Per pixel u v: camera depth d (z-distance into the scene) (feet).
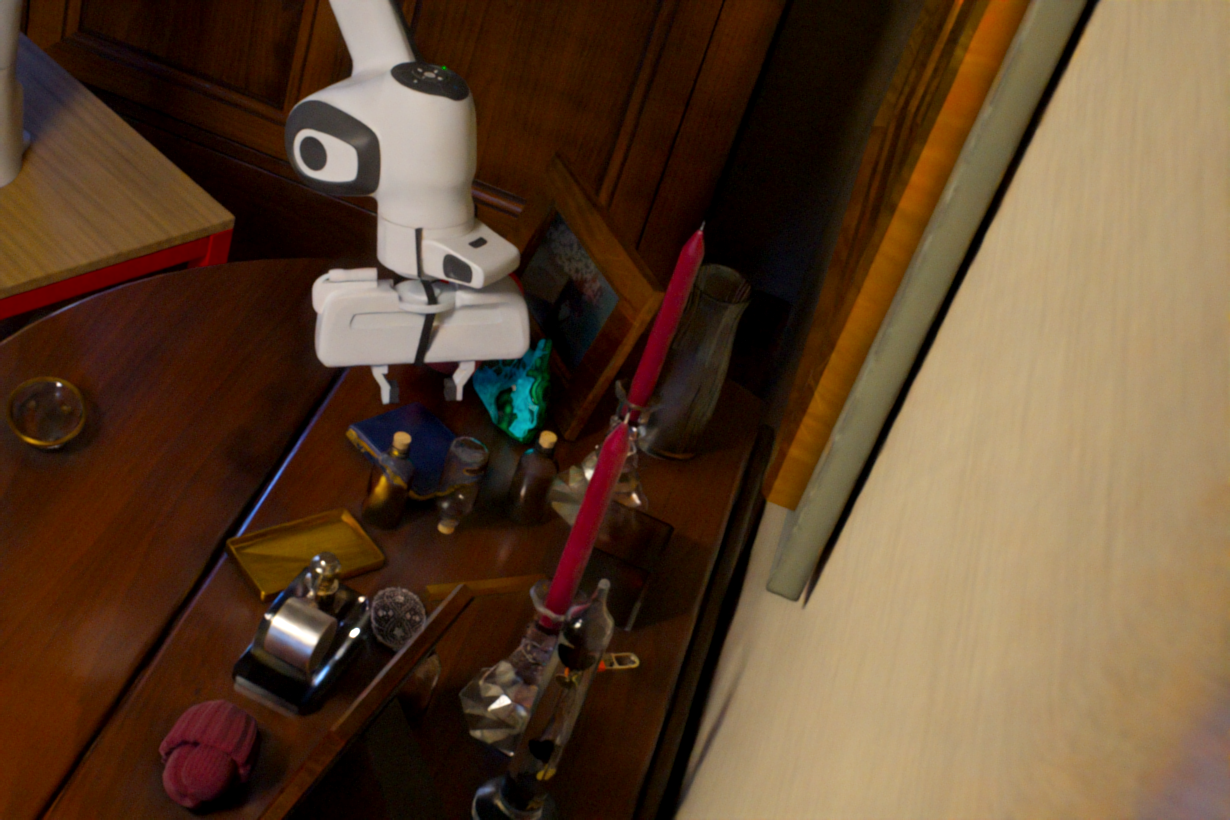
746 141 10.796
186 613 5.371
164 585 5.422
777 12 8.385
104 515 5.568
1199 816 1.649
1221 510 1.538
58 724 4.947
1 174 6.810
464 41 8.795
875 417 3.815
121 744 4.954
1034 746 1.772
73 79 7.498
